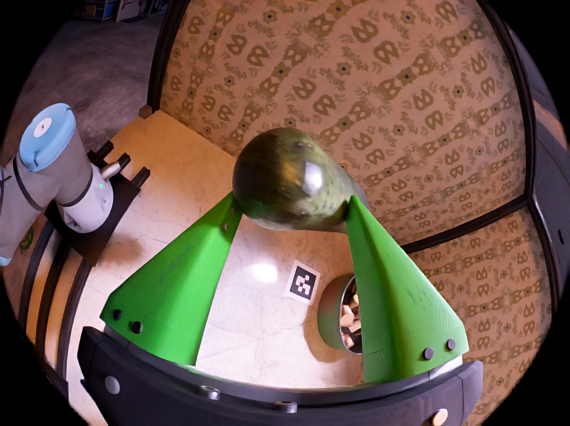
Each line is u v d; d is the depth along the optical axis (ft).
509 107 0.352
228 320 1.033
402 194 1.342
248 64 0.857
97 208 0.615
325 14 0.522
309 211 0.254
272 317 1.214
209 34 0.690
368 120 0.970
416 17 0.347
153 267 0.185
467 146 0.769
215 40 0.727
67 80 1.539
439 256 1.485
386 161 1.159
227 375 0.839
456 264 1.251
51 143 0.190
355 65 0.723
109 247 0.743
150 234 0.948
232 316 1.060
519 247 0.608
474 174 0.882
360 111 0.941
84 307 0.486
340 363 1.349
